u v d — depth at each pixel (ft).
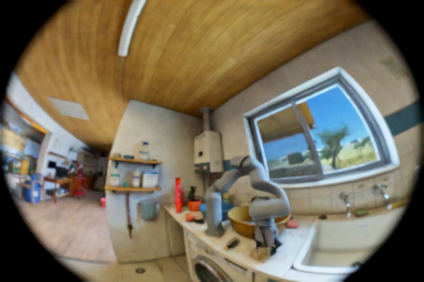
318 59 1.906
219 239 1.336
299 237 0.924
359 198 0.838
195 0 1.094
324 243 0.745
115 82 3.137
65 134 6.143
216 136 4.595
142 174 3.488
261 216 0.880
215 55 2.716
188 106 5.273
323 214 1.220
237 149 3.861
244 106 4.046
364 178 0.892
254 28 1.812
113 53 2.018
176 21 1.595
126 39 1.642
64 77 1.902
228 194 3.309
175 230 3.035
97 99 3.747
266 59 2.776
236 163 1.858
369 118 1.140
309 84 2.317
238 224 1.444
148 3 0.951
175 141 4.891
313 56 2.016
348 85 1.519
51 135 4.099
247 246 1.045
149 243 2.328
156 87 3.815
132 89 3.693
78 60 1.653
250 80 3.737
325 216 1.171
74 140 8.008
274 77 3.145
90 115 4.847
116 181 2.572
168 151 4.497
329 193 1.399
